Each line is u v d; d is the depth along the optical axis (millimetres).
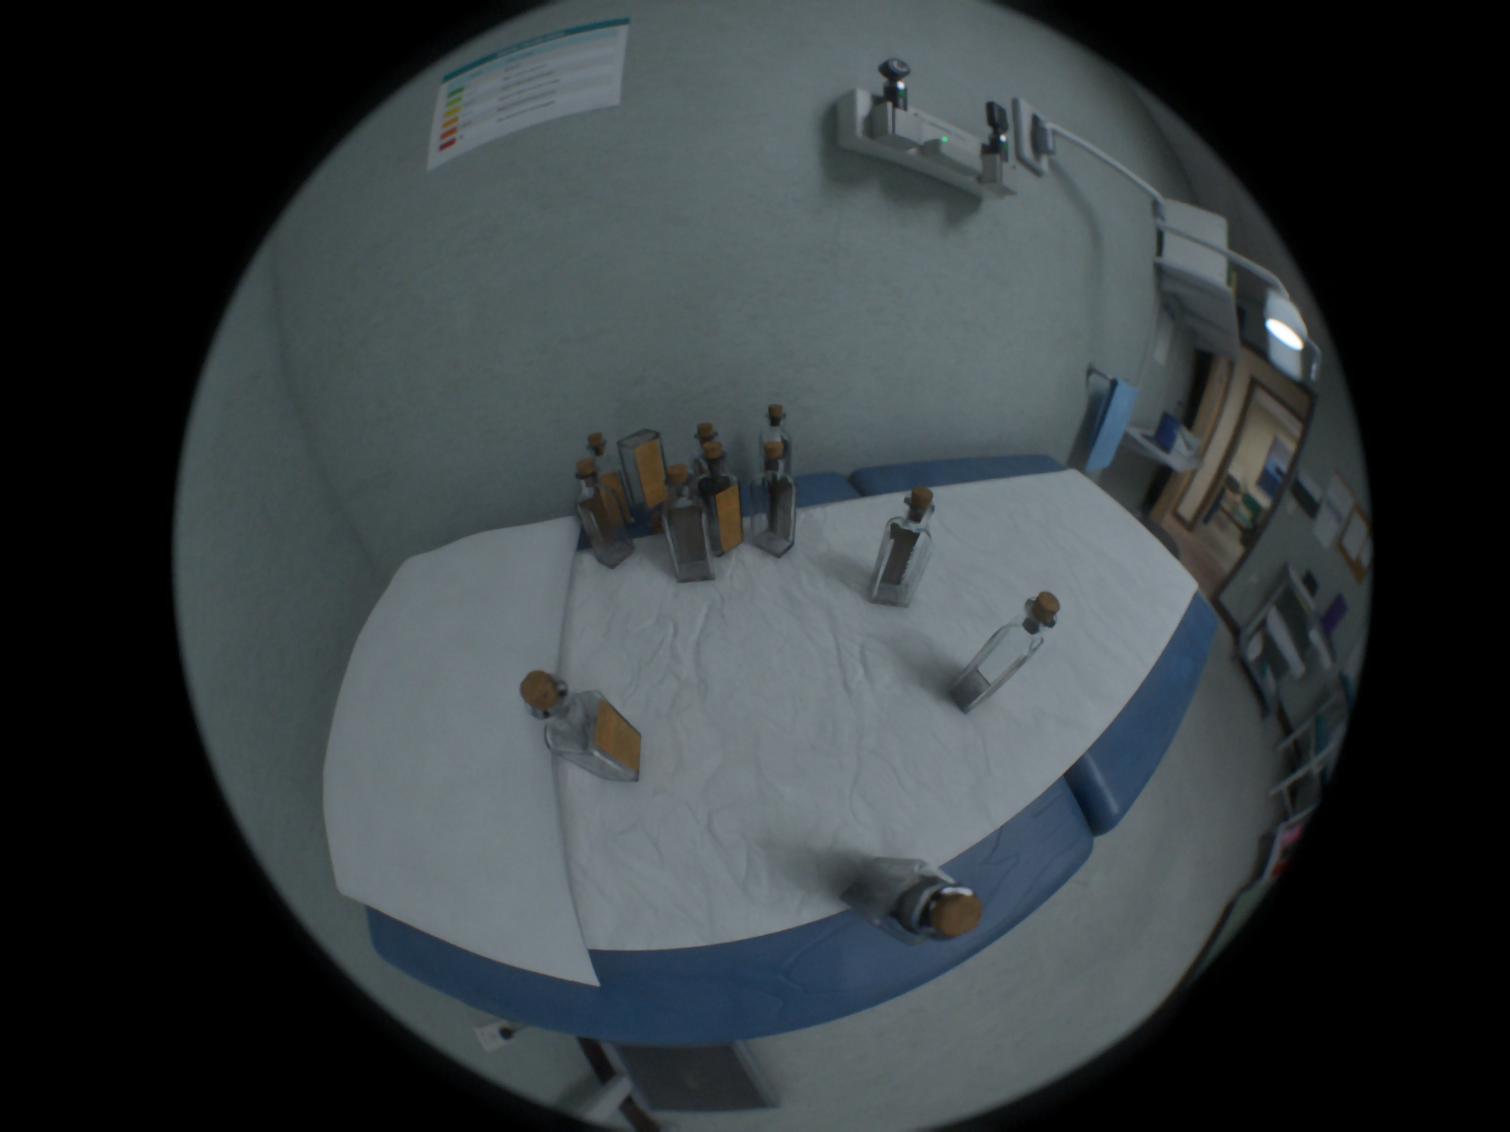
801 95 161
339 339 142
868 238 352
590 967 82
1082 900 389
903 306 441
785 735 262
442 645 192
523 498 472
